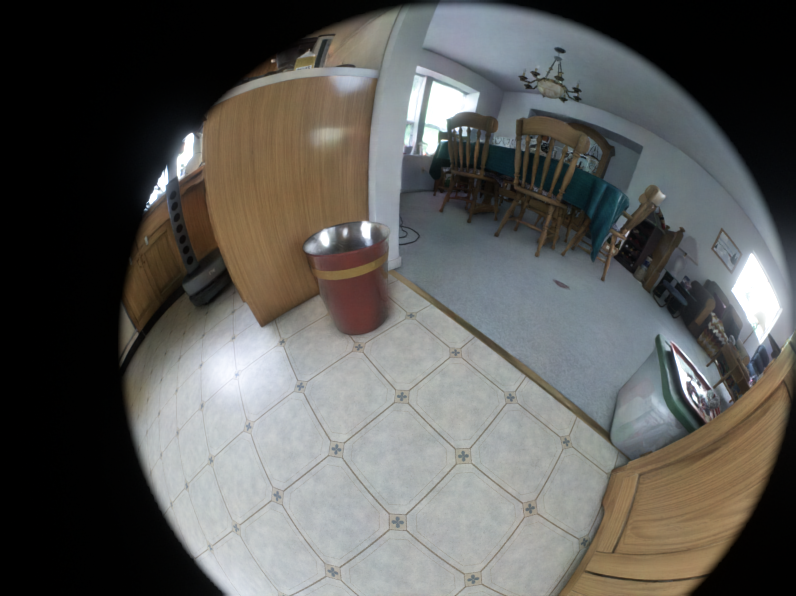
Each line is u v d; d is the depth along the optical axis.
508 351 0.696
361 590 0.177
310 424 0.413
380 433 0.448
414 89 1.238
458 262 1.061
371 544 0.269
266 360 0.485
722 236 0.793
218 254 0.522
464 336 0.706
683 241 1.218
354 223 0.538
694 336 1.493
